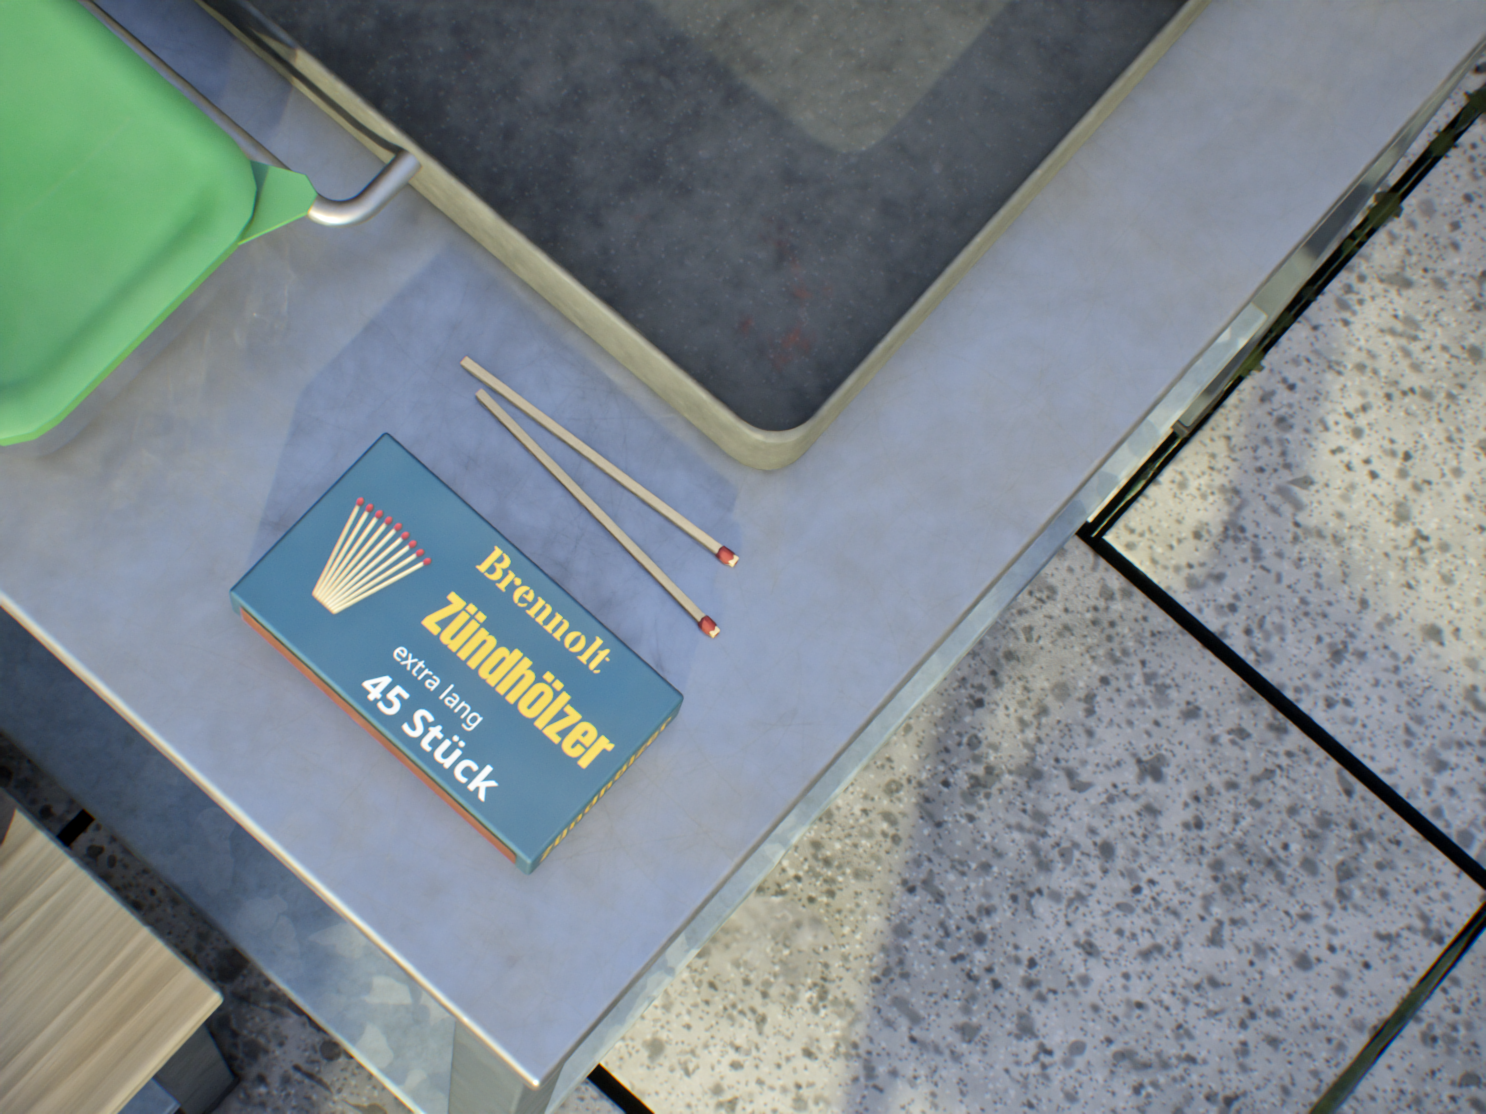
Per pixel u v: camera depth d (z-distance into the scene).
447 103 0.993
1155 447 1.837
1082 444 0.986
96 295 0.902
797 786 0.952
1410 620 1.822
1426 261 1.876
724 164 0.995
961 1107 1.736
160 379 0.967
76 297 0.902
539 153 0.991
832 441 0.979
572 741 0.928
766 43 1.006
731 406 0.976
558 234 0.985
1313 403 1.849
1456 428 1.852
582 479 0.970
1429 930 1.780
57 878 1.366
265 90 0.992
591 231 0.986
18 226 0.905
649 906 0.940
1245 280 1.003
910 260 0.992
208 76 0.992
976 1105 1.736
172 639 0.948
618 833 0.945
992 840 1.772
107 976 1.358
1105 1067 1.747
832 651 0.963
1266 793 1.792
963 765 1.781
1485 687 1.816
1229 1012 1.760
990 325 0.993
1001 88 1.009
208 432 0.964
